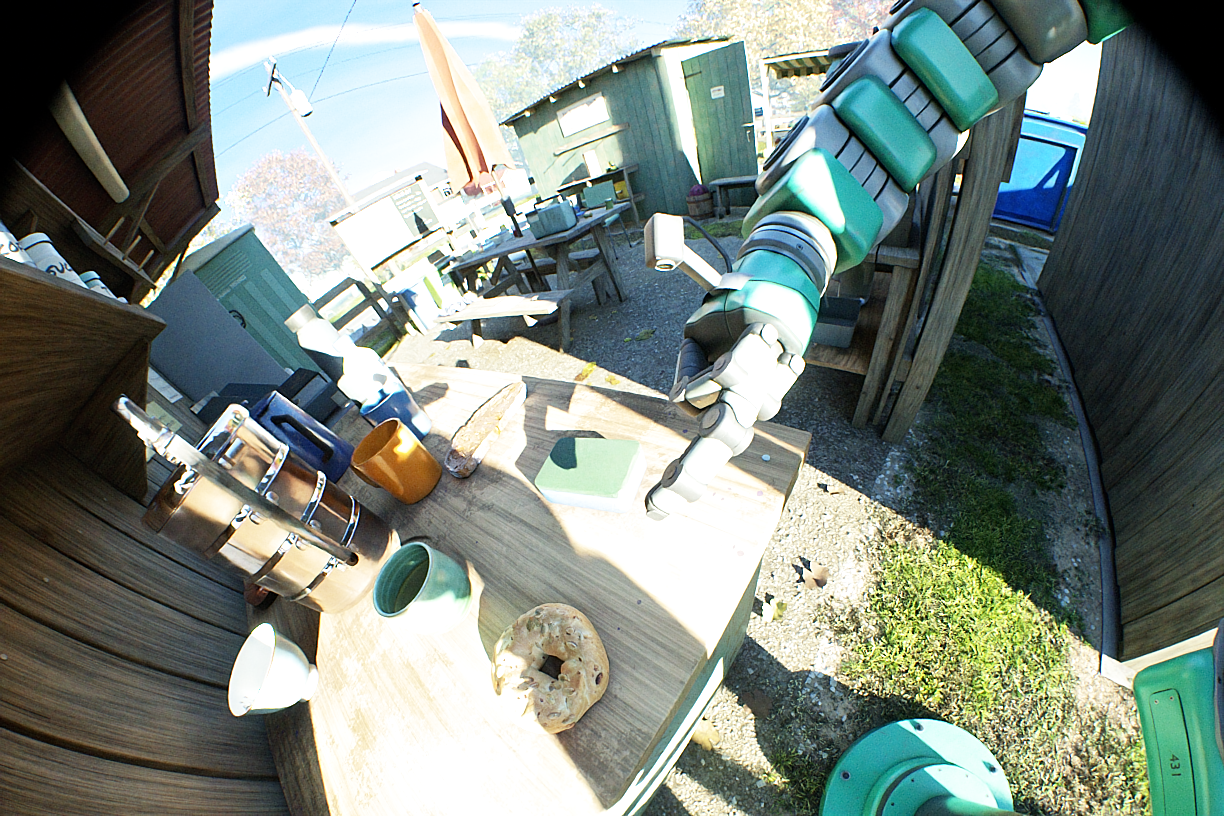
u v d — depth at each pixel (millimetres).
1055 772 490
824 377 1507
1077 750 488
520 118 3654
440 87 1283
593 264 2475
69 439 215
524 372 2375
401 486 376
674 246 150
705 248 2991
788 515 1173
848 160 130
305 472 271
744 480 284
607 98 3020
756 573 483
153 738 156
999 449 1032
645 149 3468
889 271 1545
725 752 833
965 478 1019
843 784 671
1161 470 491
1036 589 751
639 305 2507
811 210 143
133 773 117
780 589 1040
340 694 276
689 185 3656
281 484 239
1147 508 539
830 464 1236
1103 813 363
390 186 3073
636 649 232
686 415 349
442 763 218
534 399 456
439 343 3590
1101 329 814
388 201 3197
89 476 250
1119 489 683
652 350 2042
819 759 751
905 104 103
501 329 3125
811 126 122
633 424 364
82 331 127
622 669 226
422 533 368
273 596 398
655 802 806
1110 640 571
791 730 814
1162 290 417
